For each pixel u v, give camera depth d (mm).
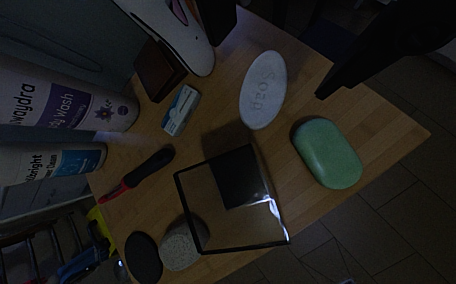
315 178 127
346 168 113
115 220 249
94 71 883
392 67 678
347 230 712
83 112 162
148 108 231
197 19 195
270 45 162
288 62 154
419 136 109
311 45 559
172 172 204
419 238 597
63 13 623
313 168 124
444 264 554
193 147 193
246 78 144
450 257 548
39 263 816
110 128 214
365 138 124
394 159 114
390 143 116
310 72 145
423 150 615
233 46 180
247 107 141
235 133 172
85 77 902
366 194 693
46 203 948
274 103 133
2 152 144
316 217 135
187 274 185
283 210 147
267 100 136
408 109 646
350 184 113
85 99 157
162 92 215
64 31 672
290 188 146
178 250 160
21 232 783
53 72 132
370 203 683
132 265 218
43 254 856
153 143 221
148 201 219
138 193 229
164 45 212
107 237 882
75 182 1015
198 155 189
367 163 122
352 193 125
